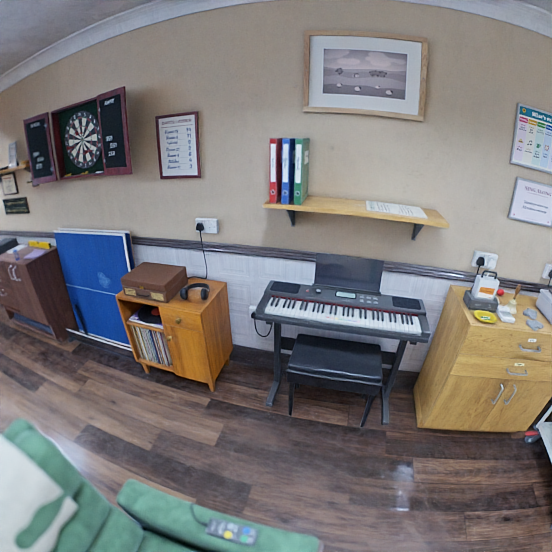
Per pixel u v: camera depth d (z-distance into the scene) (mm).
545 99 992
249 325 2141
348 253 1705
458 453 1517
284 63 1286
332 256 1715
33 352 2228
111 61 1431
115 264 2046
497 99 1089
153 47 1353
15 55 1248
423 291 1691
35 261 2023
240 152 1573
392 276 1700
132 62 1418
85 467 1393
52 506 468
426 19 1002
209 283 1953
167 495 821
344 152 1444
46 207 2132
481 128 1187
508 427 1482
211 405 1928
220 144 1575
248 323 2135
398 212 1323
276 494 1384
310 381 1649
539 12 730
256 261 1879
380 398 1979
